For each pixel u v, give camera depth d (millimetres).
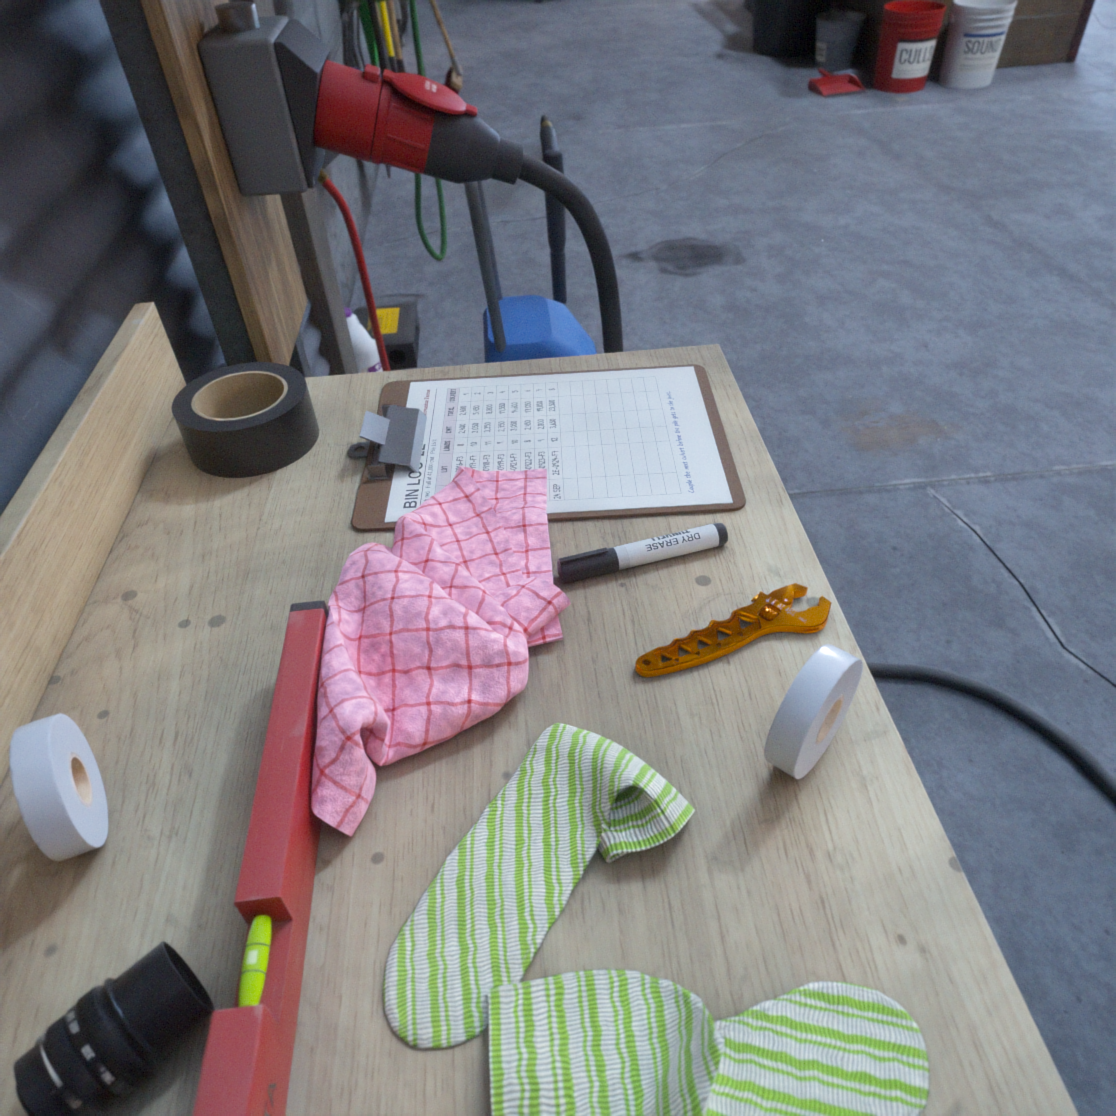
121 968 437
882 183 3671
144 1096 394
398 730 516
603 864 466
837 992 410
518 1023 405
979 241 3191
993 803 1483
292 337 1124
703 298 2954
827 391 2480
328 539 680
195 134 855
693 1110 357
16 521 566
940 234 3254
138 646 602
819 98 4633
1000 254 3100
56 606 596
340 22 3407
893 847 467
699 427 766
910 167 3796
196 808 503
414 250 3367
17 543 559
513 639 545
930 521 2039
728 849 469
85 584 637
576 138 4324
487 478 716
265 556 668
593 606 612
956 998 409
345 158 3224
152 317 799
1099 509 2044
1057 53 4855
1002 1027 399
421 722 513
